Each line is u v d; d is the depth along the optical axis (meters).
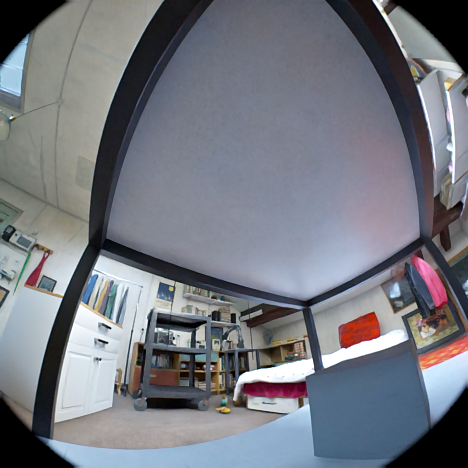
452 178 0.859
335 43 0.170
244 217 0.495
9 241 1.407
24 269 1.440
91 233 0.448
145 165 0.358
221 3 0.133
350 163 0.362
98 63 0.967
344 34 0.153
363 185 0.410
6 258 1.286
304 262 0.702
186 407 1.215
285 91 0.253
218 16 0.152
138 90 0.204
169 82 0.235
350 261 0.733
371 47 0.145
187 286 2.984
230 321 3.037
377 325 1.672
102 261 2.422
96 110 1.335
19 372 0.369
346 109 0.266
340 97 0.249
